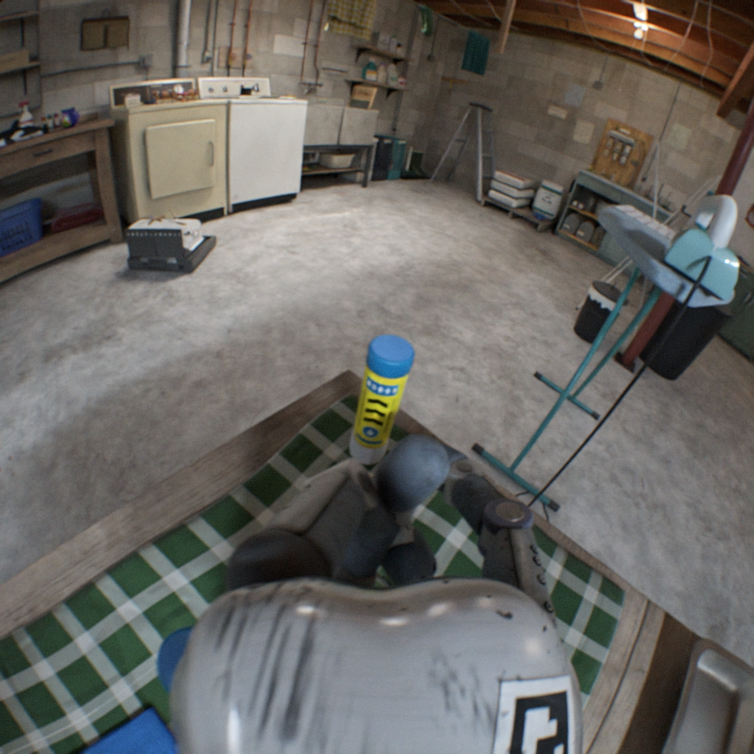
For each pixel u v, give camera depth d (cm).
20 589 13.0
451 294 205.3
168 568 17.4
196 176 201.7
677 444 143.9
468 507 12.6
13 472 79.3
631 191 296.3
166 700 11.9
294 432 26.7
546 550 22.2
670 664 15.4
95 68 144.4
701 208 41.8
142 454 98.6
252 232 229.7
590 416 147.7
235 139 209.4
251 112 203.4
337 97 317.0
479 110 354.6
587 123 312.7
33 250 152.9
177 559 17.9
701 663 14.5
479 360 162.7
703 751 9.4
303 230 242.8
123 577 16.1
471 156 436.5
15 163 113.7
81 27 114.0
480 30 322.4
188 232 187.8
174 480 21.8
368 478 11.4
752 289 234.2
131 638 13.8
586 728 12.9
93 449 94.9
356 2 120.0
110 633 13.5
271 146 234.4
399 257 231.5
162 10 146.1
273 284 182.0
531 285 240.9
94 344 128.4
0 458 80.5
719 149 222.2
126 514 19.1
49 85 127.2
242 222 241.9
